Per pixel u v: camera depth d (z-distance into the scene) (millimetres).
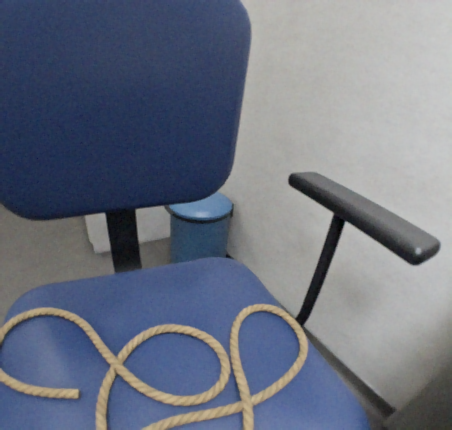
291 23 654
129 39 296
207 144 430
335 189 346
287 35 680
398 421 526
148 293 415
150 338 336
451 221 423
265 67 794
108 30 280
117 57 304
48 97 293
